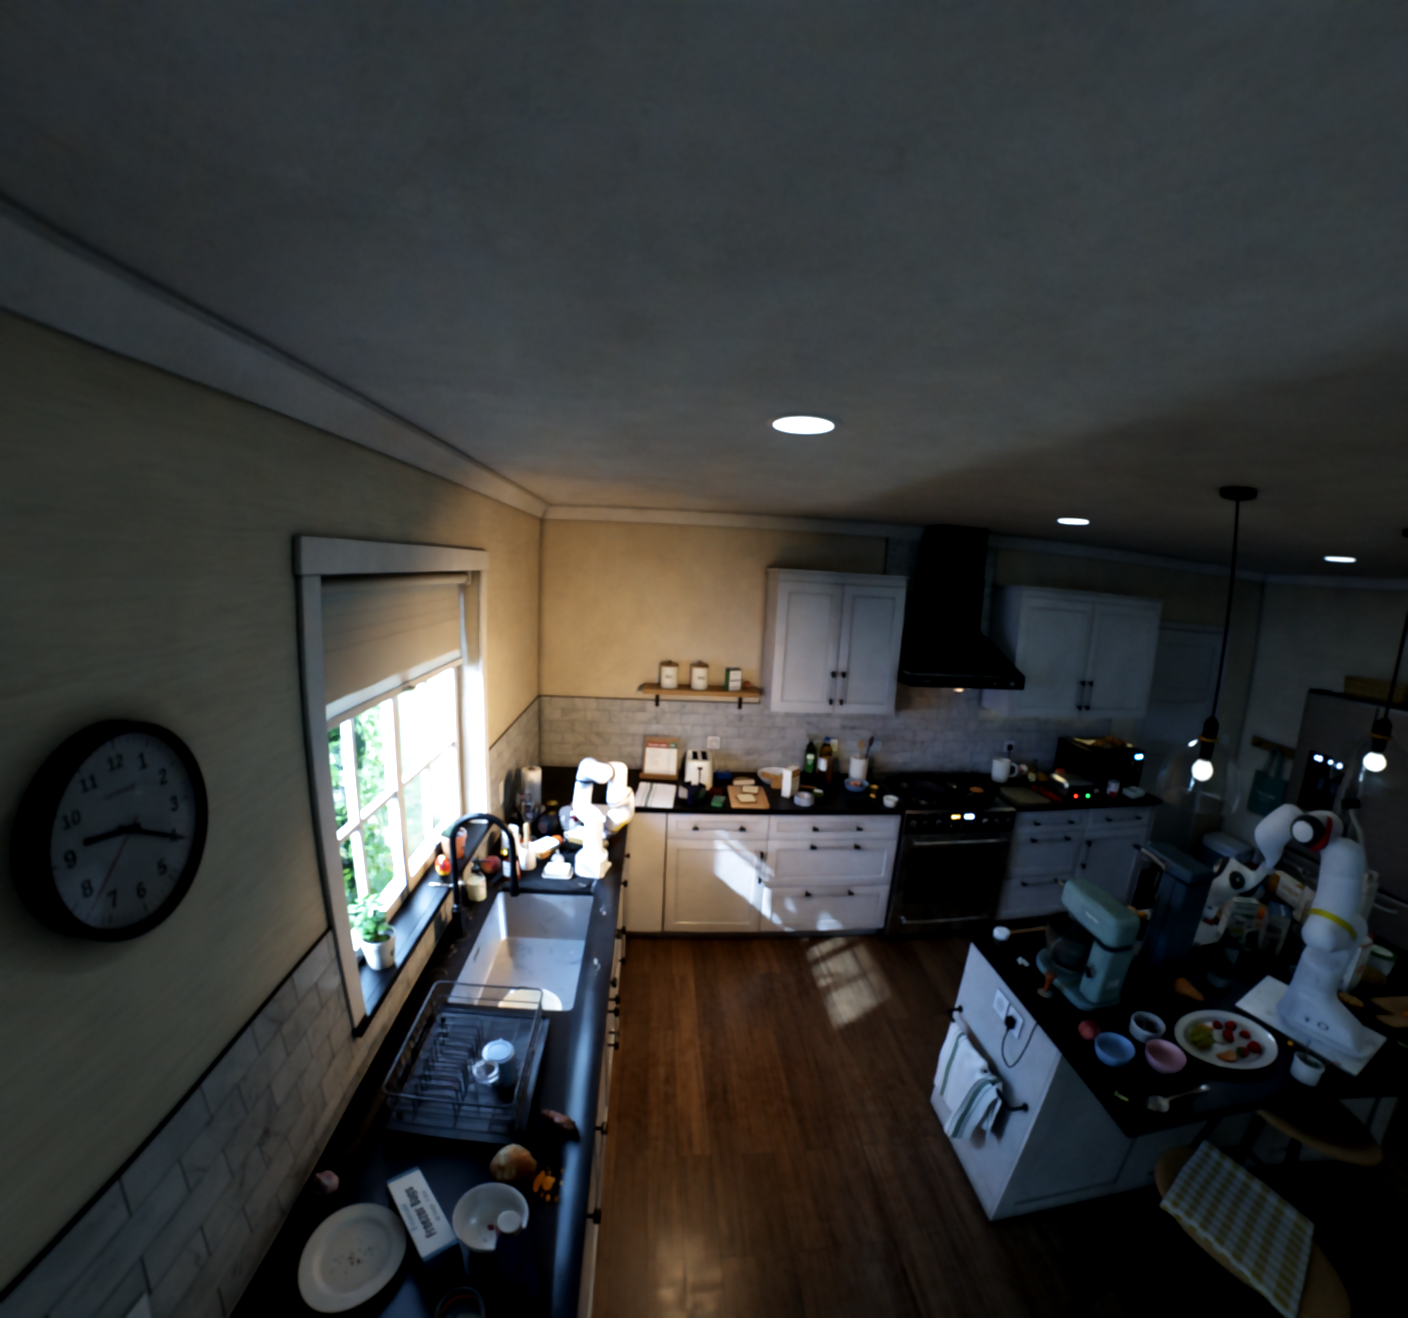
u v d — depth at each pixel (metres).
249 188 0.416
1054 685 3.487
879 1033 2.635
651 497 2.954
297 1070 0.996
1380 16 0.243
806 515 3.440
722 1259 1.530
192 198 0.416
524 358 0.962
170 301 0.592
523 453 1.852
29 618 0.502
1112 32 0.252
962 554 3.383
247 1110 0.820
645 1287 1.427
